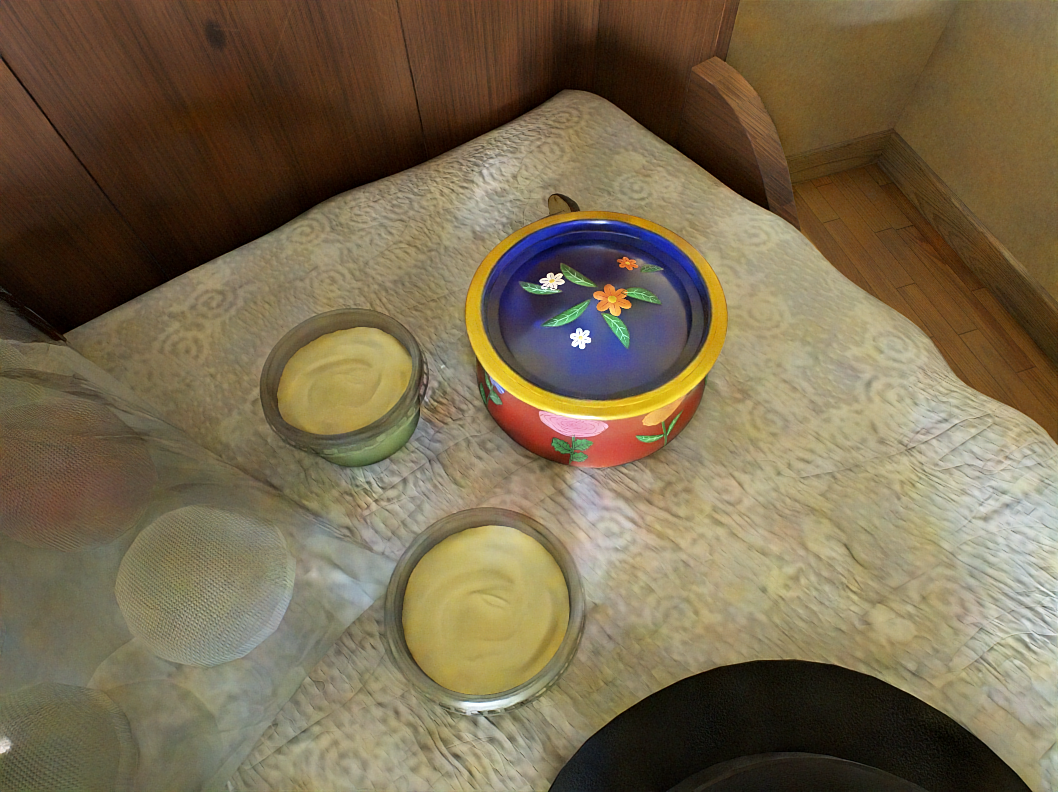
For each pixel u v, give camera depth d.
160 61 0.430
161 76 0.437
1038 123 1.020
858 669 0.346
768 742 0.325
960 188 1.189
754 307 0.464
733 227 0.501
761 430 0.418
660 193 0.524
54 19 0.384
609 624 0.362
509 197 0.530
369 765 0.331
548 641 0.321
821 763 0.288
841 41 1.082
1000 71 1.054
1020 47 1.013
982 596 0.362
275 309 0.480
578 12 0.589
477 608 0.331
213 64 0.450
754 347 0.450
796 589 0.368
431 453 0.418
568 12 0.583
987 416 0.413
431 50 0.534
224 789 0.328
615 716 0.338
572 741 0.333
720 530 0.385
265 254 0.510
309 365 0.406
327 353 0.411
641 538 0.385
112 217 0.486
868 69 1.151
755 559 0.376
